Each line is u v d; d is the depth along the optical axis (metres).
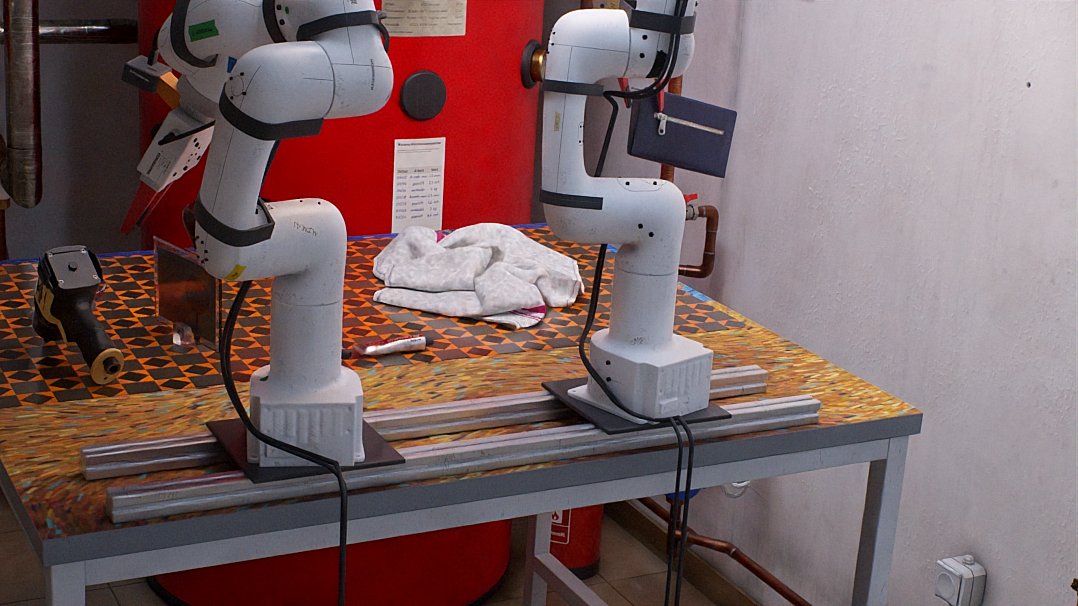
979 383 2.778
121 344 2.292
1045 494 2.662
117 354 2.116
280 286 1.834
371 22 1.700
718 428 2.102
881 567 2.308
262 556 1.850
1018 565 2.733
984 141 2.718
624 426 2.022
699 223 3.511
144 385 2.148
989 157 2.711
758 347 2.461
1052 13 2.559
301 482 1.853
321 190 3.003
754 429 2.129
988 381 2.758
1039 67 2.594
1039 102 2.600
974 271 2.766
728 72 3.365
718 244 3.452
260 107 1.641
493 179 3.162
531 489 1.980
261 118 1.646
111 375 2.138
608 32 1.958
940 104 2.806
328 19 1.695
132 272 2.614
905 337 2.940
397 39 2.945
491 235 2.794
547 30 4.049
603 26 1.959
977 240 2.753
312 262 1.813
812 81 3.117
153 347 2.289
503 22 3.075
